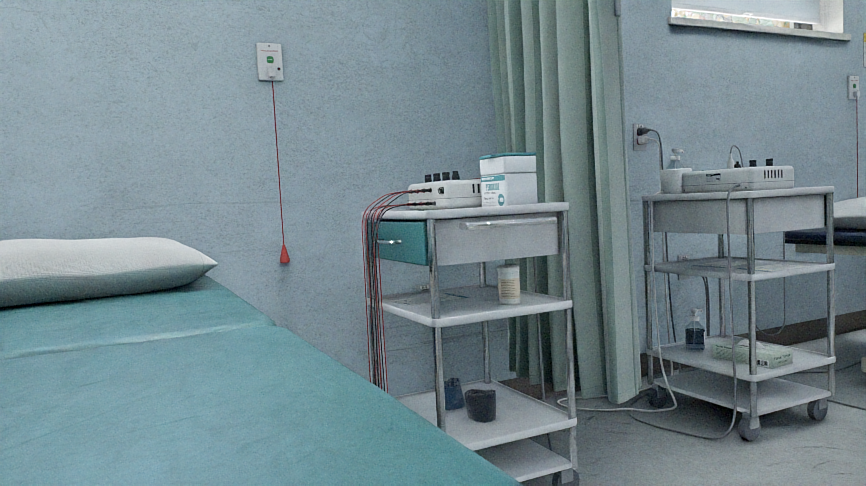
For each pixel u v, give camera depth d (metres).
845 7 3.419
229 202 2.106
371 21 2.290
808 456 1.972
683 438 2.163
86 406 0.593
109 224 1.958
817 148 3.366
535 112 2.151
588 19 1.953
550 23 2.047
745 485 1.804
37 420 0.561
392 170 2.348
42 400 0.626
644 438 2.181
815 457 1.962
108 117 1.945
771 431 2.184
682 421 2.320
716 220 2.169
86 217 1.931
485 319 1.625
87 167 1.927
